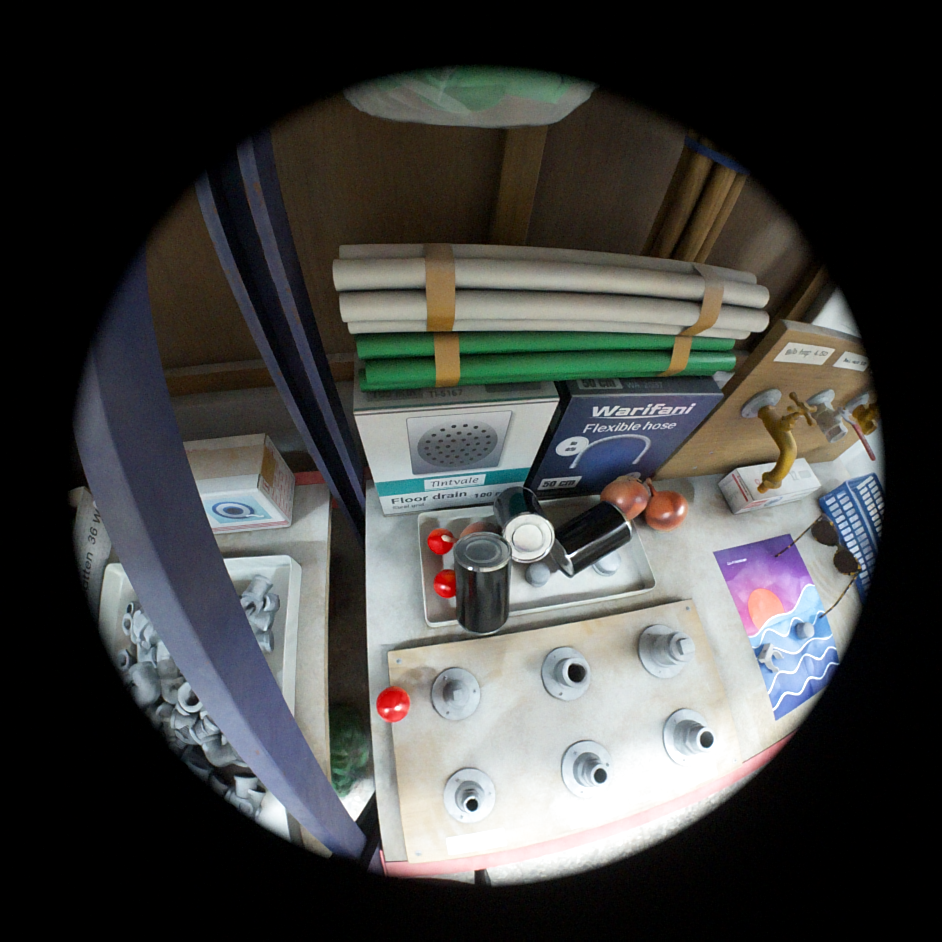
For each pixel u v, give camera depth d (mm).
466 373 357
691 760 412
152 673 371
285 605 497
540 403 405
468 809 351
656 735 433
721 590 571
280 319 358
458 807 370
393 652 464
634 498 540
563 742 424
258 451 478
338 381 728
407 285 286
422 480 508
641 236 573
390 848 358
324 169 424
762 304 338
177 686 392
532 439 465
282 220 265
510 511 487
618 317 325
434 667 459
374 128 392
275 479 514
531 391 404
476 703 437
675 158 458
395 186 461
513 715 437
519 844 358
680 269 329
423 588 503
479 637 504
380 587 527
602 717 443
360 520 803
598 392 414
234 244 272
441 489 541
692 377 448
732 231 570
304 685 448
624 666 479
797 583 588
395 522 583
